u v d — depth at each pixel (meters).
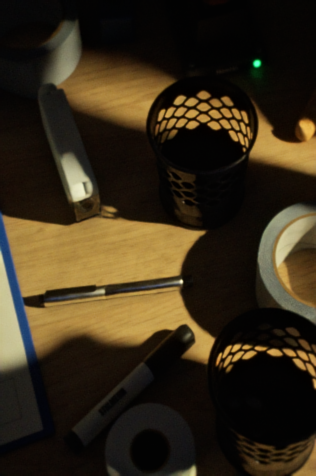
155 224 0.823
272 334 0.692
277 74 0.909
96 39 0.947
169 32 0.947
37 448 0.719
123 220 0.827
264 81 0.906
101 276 0.798
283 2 0.961
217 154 0.855
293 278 0.787
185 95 0.804
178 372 0.747
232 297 0.781
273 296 0.727
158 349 0.739
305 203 0.772
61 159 0.807
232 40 0.911
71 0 0.913
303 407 0.720
